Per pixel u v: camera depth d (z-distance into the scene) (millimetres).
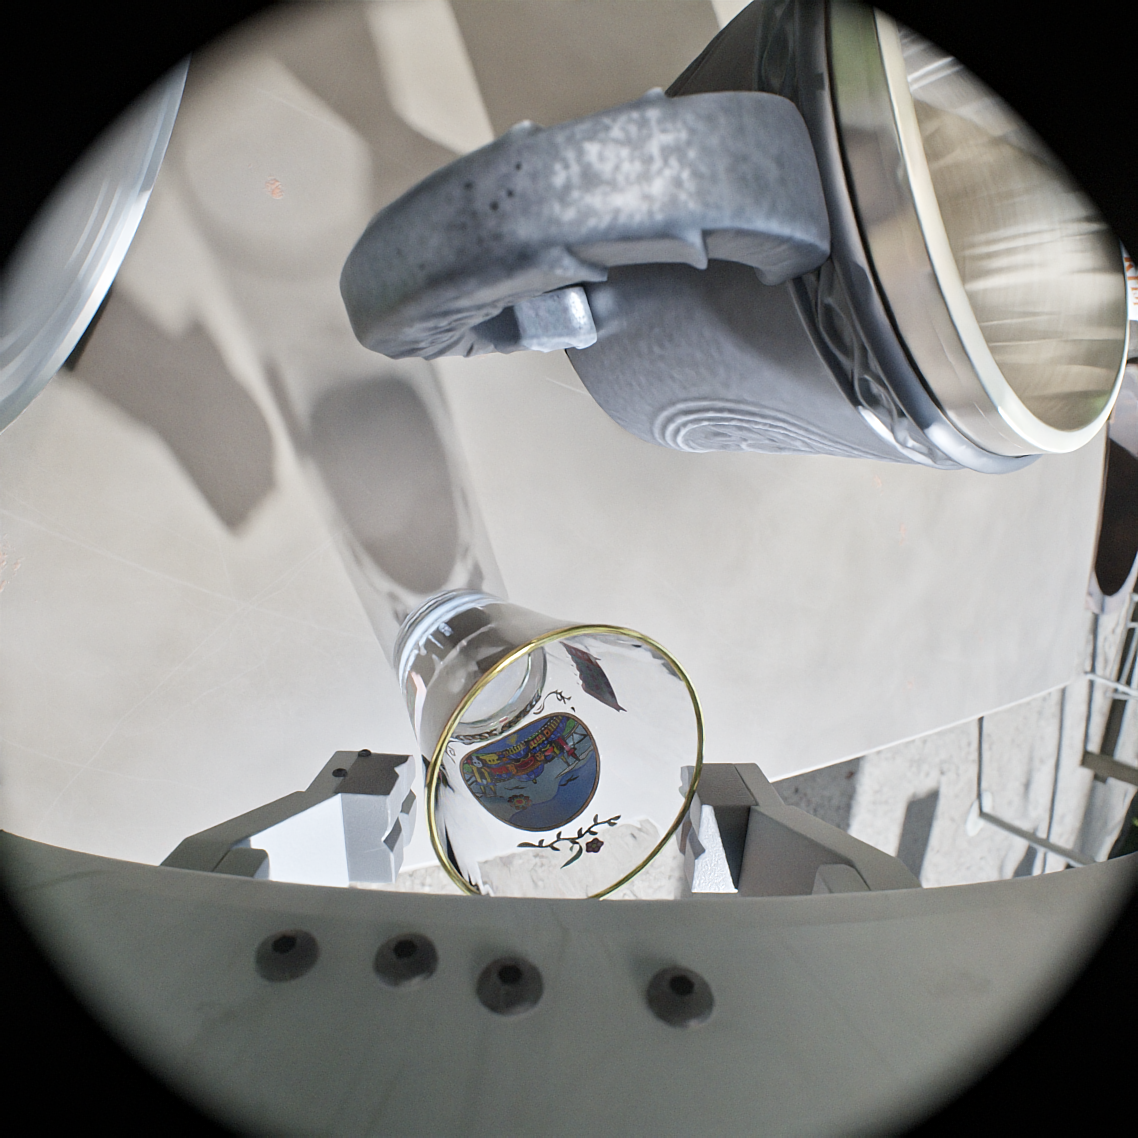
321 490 128
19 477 100
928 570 238
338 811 90
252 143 108
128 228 96
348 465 130
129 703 116
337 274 122
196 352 112
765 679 202
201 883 56
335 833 90
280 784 134
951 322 64
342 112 115
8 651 103
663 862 1500
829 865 75
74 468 105
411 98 121
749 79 69
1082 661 2676
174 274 107
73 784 113
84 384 103
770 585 196
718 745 197
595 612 166
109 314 103
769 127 51
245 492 121
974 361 66
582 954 50
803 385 89
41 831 110
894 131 55
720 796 94
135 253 103
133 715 117
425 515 139
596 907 57
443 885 1217
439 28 120
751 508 186
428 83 122
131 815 119
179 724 122
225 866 68
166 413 111
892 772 1938
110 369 105
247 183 110
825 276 70
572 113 138
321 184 116
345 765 99
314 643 133
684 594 179
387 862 93
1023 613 289
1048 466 280
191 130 102
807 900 59
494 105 129
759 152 51
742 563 188
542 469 151
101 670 113
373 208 122
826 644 214
